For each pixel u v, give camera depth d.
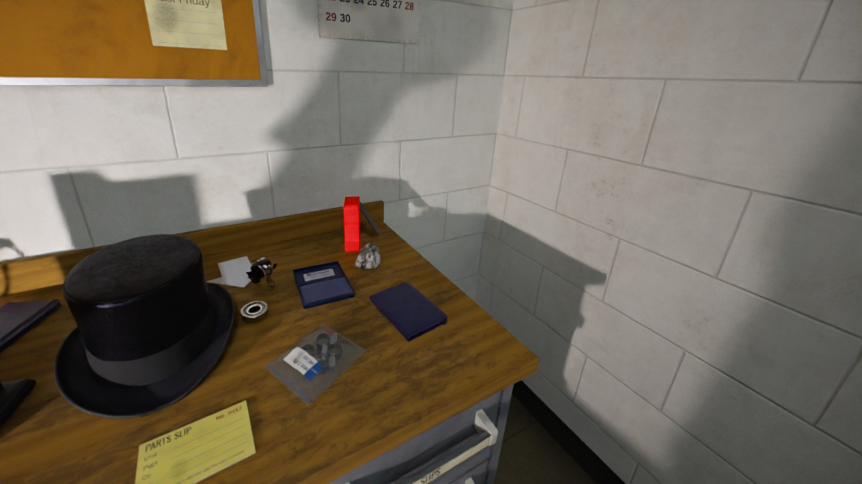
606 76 0.869
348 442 0.439
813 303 0.607
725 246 0.705
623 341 0.927
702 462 0.798
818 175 0.581
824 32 0.555
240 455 0.419
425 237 1.241
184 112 0.772
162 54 0.705
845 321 0.577
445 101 1.093
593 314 0.996
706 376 0.767
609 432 1.003
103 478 0.394
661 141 0.781
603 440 1.024
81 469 0.403
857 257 0.557
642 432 0.915
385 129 1.024
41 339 0.592
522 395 1.307
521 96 1.118
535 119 1.081
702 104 0.706
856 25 0.527
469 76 1.105
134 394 0.486
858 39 0.527
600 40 0.870
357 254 0.892
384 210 1.117
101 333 0.461
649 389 0.883
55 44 0.628
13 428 0.446
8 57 0.606
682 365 0.807
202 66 0.744
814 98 0.574
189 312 0.526
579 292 1.027
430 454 0.568
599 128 0.904
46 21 0.614
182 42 0.714
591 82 0.906
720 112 0.683
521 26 1.079
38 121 0.664
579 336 1.048
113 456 0.417
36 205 0.703
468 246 1.365
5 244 0.700
